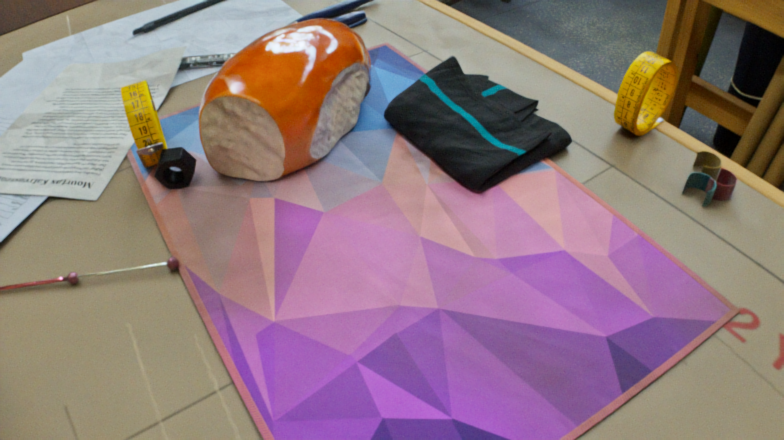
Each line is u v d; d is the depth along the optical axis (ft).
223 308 1.168
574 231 1.298
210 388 1.041
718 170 1.395
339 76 1.430
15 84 1.904
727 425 0.944
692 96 5.752
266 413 0.998
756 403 0.970
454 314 1.144
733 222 1.310
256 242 1.300
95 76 1.893
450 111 1.531
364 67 1.539
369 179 1.446
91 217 1.384
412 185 1.425
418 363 1.066
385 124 1.613
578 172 1.455
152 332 1.133
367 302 1.172
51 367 1.070
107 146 1.586
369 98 1.712
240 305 1.173
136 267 1.236
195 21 2.172
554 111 1.653
